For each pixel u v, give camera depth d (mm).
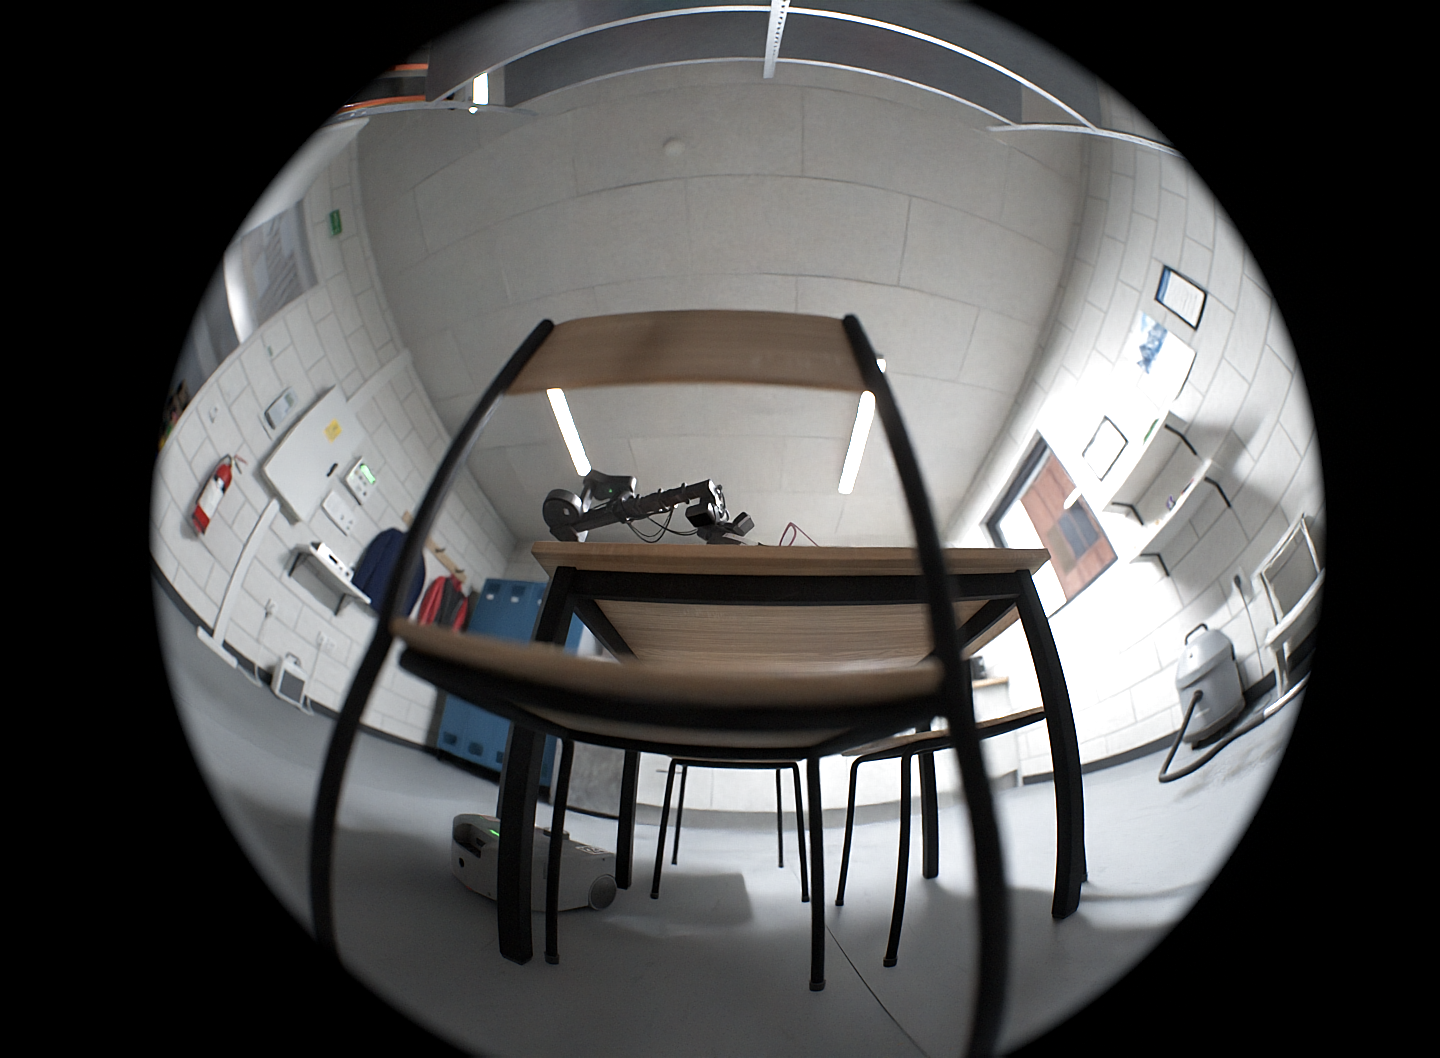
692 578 596
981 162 858
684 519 3417
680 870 885
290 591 942
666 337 323
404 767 1112
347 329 1124
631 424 2548
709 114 888
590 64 304
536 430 2558
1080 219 830
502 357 2009
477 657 161
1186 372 569
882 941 327
